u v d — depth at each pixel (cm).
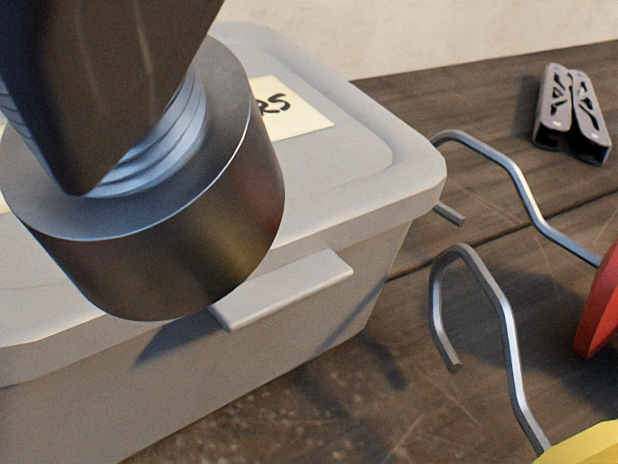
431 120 47.5
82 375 19.6
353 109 30.1
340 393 27.6
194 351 22.6
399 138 28.8
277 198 10.5
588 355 30.8
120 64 6.5
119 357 20.3
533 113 52.1
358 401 27.5
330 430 26.1
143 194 8.9
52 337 17.5
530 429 23.6
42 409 19.2
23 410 18.8
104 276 9.1
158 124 8.7
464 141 35.0
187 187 8.8
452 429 27.5
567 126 47.9
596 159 48.0
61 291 18.4
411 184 26.3
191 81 9.1
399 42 51.5
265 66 31.8
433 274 29.4
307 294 22.0
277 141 27.1
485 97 52.4
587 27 66.7
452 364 27.7
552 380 30.8
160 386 22.2
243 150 9.3
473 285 34.7
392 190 25.7
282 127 27.9
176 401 23.2
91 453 21.5
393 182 26.1
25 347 17.2
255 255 10.1
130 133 7.4
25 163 9.3
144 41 6.6
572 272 37.5
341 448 25.6
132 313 9.8
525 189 33.8
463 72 55.1
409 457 26.0
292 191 24.7
